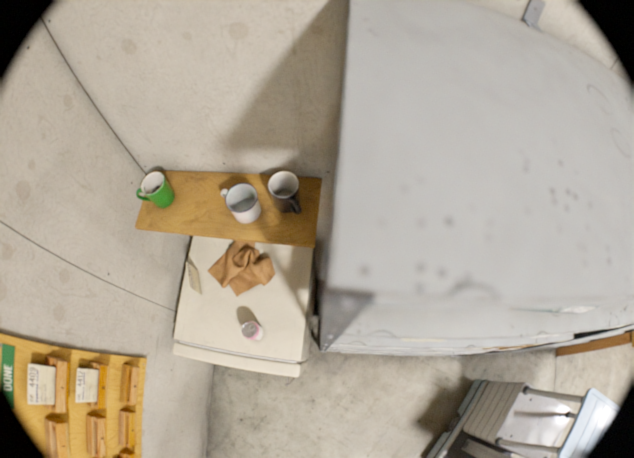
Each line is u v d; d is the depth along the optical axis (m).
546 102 0.256
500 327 0.480
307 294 1.206
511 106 0.248
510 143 0.230
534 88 0.263
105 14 0.389
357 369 1.859
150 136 0.787
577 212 0.205
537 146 0.230
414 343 0.797
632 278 0.179
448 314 0.494
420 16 0.307
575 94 0.269
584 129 0.245
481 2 0.346
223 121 0.725
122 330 0.886
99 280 0.768
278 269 1.242
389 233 0.200
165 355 1.199
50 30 0.375
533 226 0.201
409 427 1.695
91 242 0.725
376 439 1.675
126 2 0.376
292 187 0.889
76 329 0.647
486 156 0.224
